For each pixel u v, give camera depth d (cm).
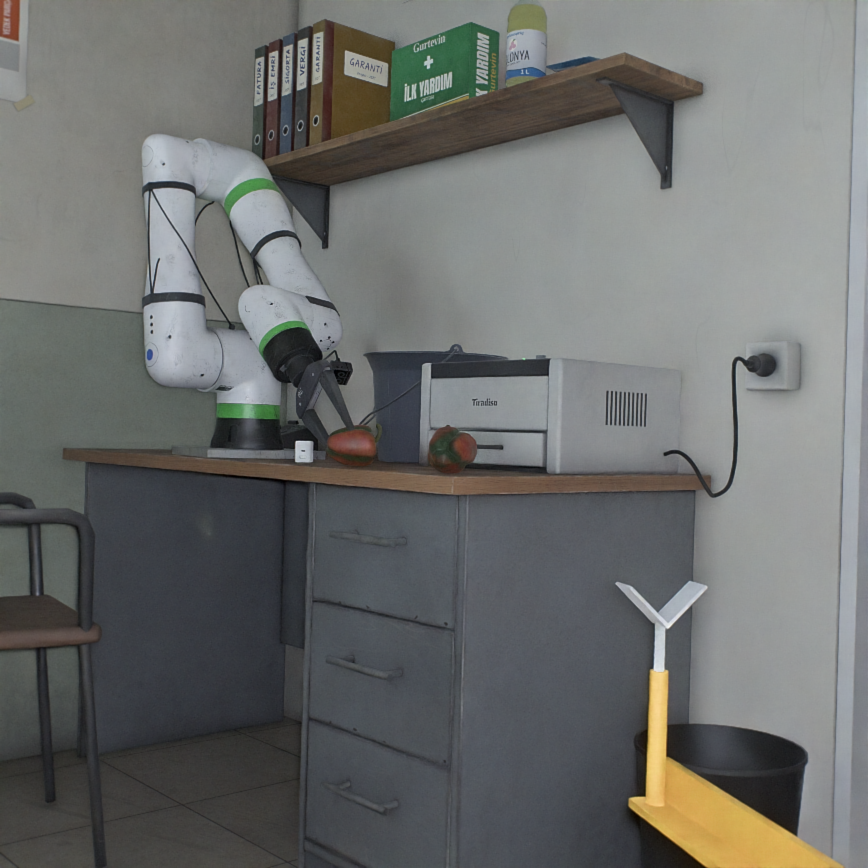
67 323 273.4
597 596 190.2
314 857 200.7
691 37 215.7
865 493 189.4
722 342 208.8
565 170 239.3
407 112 253.6
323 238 303.3
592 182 233.5
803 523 195.5
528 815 179.7
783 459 198.7
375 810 177.3
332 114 268.6
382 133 248.3
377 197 287.7
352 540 183.7
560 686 184.3
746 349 199.7
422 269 273.7
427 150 261.9
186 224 225.8
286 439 284.1
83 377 276.4
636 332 223.9
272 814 233.8
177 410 293.8
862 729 190.1
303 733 200.0
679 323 216.2
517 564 177.0
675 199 217.6
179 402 294.2
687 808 97.7
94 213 277.6
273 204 232.9
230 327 233.0
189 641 288.4
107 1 278.9
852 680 188.0
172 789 247.9
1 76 261.5
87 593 197.7
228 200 235.6
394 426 230.2
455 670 170.5
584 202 235.0
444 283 267.5
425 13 275.2
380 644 184.2
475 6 261.7
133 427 285.6
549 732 182.7
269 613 304.7
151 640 281.2
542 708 181.5
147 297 222.3
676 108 217.9
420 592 177.0
